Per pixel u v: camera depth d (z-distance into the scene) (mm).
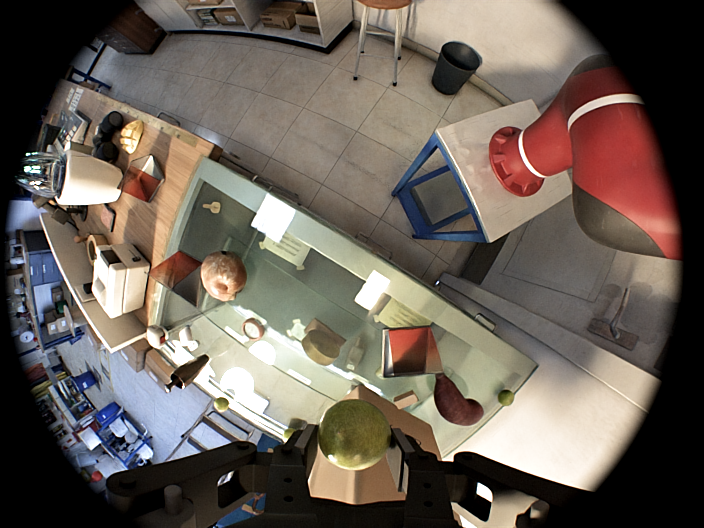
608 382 177
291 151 1252
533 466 216
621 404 134
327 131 1212
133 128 364
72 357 2303
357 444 75
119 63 1237
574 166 165
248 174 575
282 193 880
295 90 1183
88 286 373
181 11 750
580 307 388
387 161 1206
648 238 81
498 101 1037
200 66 1196
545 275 584
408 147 1179
